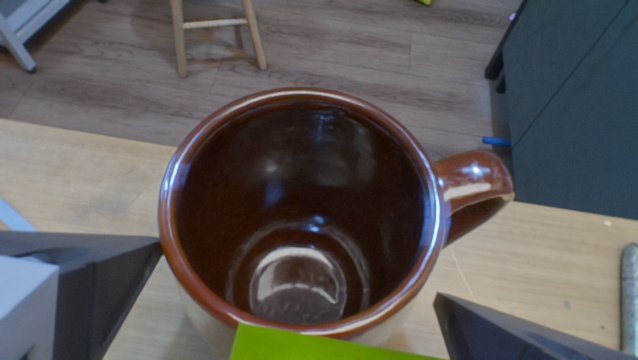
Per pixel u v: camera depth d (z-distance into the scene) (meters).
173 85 1.452
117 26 1.574
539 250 0.252
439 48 1.635
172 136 1.347
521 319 0.116
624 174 0.730
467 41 1.666
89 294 0.082
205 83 1.466
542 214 0.265
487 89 1.545
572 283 0.243
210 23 1.341
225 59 1.529
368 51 1.600
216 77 1.484
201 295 0.108
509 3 1.803
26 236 0.090
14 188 0.248
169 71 1.482
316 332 0.105
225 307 0.106
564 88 0.976
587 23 0.924
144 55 1.511
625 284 0.238
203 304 0.107
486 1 1.799
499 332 0.099
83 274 0.077
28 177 0.253
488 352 0.102
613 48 0.818
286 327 0.105
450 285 0.238
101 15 1.597
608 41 0.838
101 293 0.086
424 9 1.745
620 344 0.228
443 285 0.237
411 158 0.137
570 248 0.254
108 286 0.089
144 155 0.266
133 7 1.631
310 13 1.685
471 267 0.244
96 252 0.089
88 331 0.085
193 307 0.114
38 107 1.367
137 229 0.241
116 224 0.242
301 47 1.586
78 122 1.349
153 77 1.464
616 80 0.793
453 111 1.481
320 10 1.698
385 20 1.695
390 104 1.477
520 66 1.246
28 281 0.061
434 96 1.510
